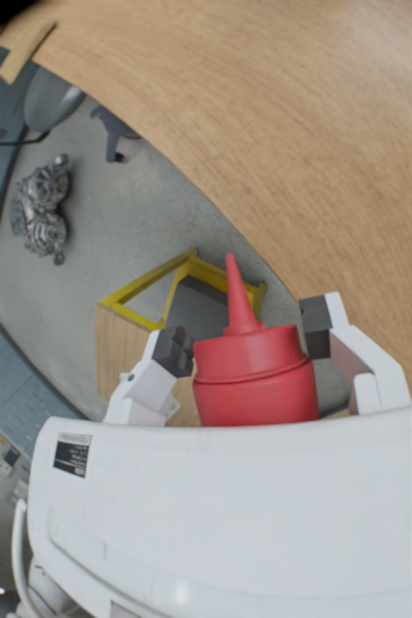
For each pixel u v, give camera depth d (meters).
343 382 1.244
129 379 0.082
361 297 0.187
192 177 0.155
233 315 0.092
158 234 0.959
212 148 0.138
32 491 0.057
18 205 0.663
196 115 0.121
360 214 0.148
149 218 0.918
